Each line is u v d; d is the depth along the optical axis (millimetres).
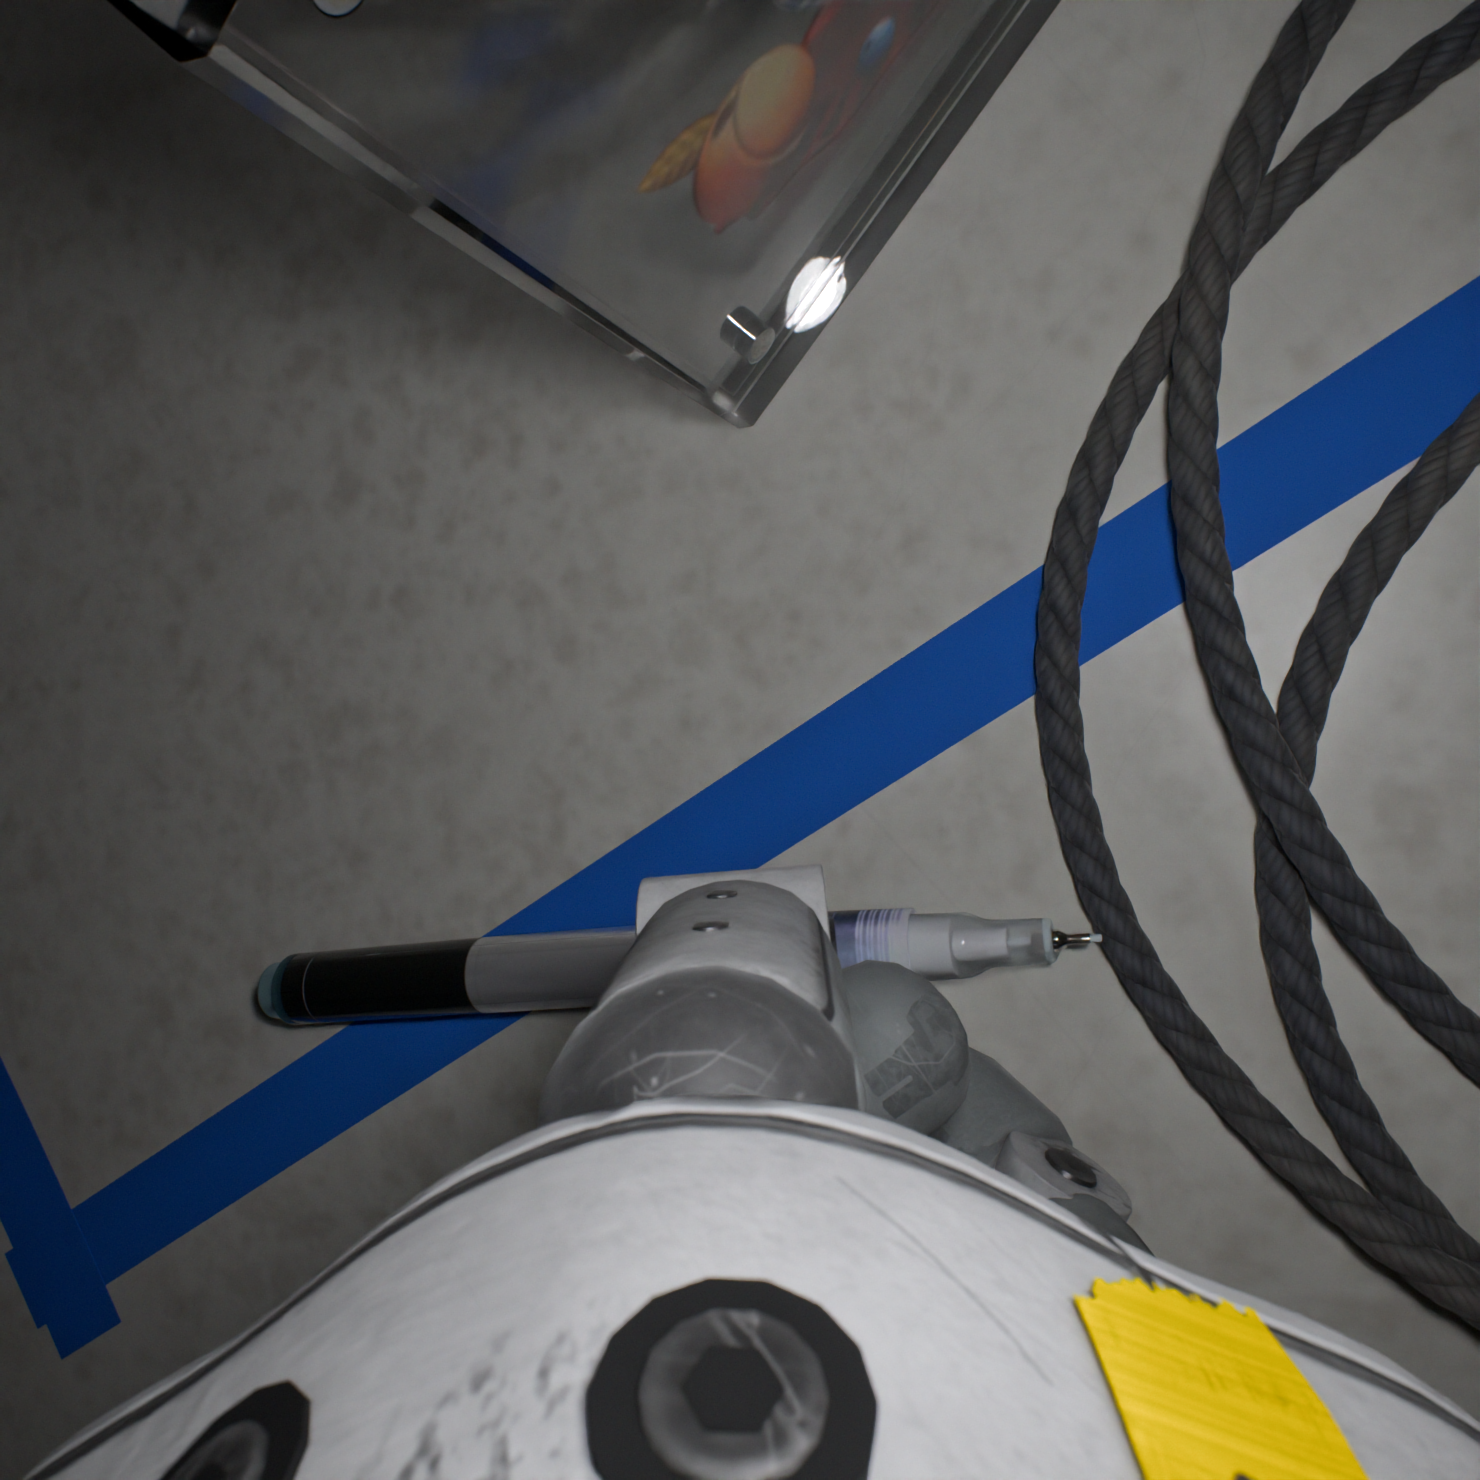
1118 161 166
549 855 195
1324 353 158
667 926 82
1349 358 157
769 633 182
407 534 202
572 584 192
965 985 174
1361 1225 151
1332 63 158
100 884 223
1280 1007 158
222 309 212
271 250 208
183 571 216
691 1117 50
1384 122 152
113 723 221
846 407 178
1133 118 165
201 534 214
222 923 215
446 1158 202
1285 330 160
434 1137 203
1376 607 157
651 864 189
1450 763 155
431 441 200
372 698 205
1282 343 160
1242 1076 159
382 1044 205
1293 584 160
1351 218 157
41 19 221
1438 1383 157
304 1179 211
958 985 174
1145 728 166
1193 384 154
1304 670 155
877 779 177
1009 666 171
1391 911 157
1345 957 159
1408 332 155
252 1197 214
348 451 205
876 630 177
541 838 195
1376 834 157
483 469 197
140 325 217
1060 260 168
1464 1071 155
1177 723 164
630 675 190
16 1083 230
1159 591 165
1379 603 157
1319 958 160
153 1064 220
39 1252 228
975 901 173
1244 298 161
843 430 178
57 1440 228
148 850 220
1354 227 157
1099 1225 127
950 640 173
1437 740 155
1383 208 156
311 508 207
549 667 194
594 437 191
